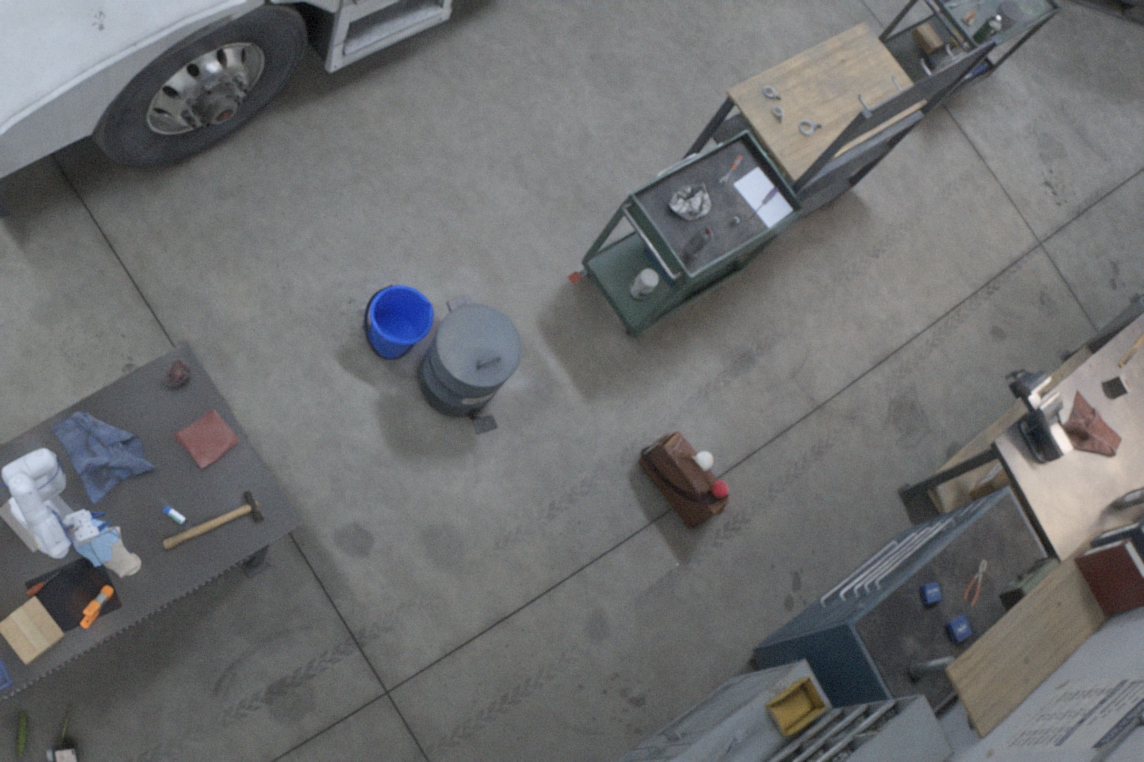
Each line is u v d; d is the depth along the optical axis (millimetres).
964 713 3972
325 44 5151
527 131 5646
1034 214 5604
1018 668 3641
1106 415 4410
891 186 5618
